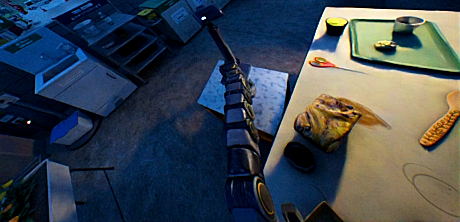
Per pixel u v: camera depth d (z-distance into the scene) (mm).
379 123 509
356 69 669
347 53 742
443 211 356
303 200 434
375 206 389
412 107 514
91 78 1451
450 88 521
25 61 1397
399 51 668
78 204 1045
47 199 755
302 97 650
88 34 1487
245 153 260
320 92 643
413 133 467
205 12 543
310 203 426
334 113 477
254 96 811
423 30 707
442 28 689
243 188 218
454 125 453
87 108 1472
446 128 446
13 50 1333
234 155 262
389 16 833
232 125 323
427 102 512
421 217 359
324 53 782
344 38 815
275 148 545
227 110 369
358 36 793
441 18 728
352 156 470
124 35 1658
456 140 430
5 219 697
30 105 1353
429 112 492
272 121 698
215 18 540
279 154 529
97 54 2110
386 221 369
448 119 459
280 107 734
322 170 467
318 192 437
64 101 1331
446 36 657
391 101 544
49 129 1725
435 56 608
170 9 1914
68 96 1345
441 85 535
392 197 392
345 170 453
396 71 614
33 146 1505
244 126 309
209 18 534
